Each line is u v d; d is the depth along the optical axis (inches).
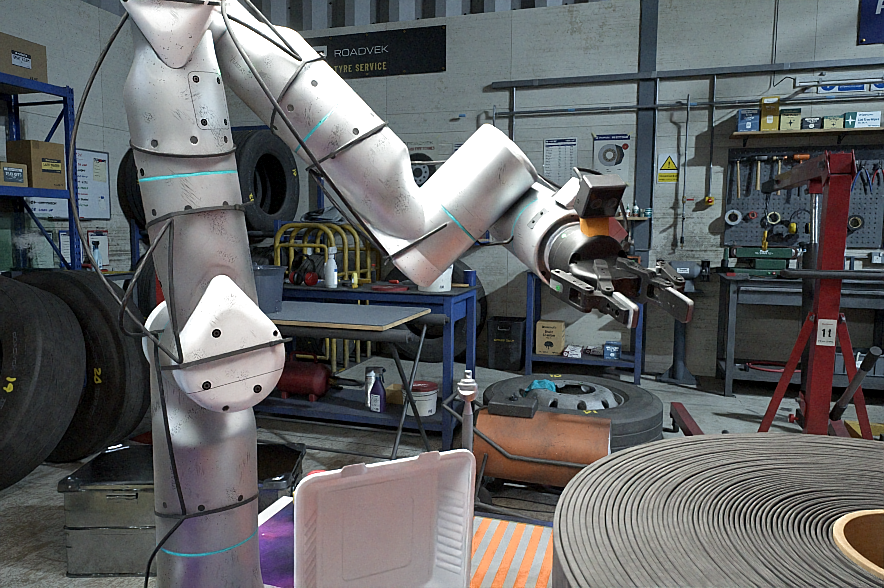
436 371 217.52
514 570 38.21
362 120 29.20
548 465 102.96
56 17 207.99
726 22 202.70
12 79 167.71
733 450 14.65
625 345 220.93
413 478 29.87
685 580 9.26
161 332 28.63
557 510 11.53
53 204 208.78
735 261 207.85
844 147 194.77
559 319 227.23
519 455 104.26
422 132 237.03
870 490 12.46
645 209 209.70
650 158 212.68
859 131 187.20
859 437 134.05
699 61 206.07
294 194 248.64
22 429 105.90
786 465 13.75
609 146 216.70
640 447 14.82
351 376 209.32
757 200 203.41
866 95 190.80
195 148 25.85
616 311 23.00
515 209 31.45
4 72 170.28
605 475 13.12
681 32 206.98
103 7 231.18
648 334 218.24
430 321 131.72
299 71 27.89
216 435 29.67
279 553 40.06
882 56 190.60
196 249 26.31
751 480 12.92
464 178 30.15
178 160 25.65
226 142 27.11
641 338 199.16
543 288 228.05
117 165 234.37
